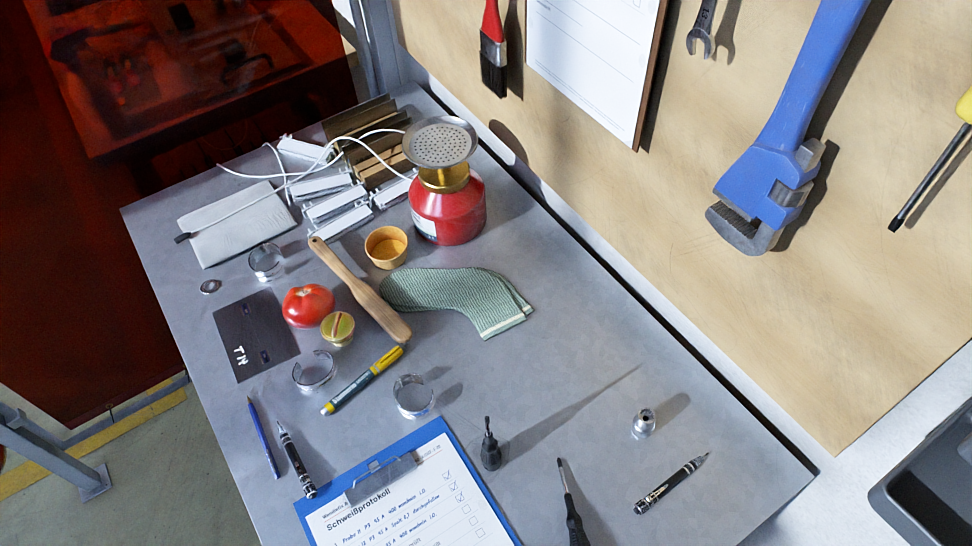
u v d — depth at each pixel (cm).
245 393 92.7
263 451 87.2
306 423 89.5
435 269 104.2
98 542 165.2
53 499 172.5
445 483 83.1
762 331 73.5
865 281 57.4
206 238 109.7
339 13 165.3
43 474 176.8
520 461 85.0
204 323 100.5
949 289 50.7
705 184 69.5
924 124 46.0
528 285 102.5
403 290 101.9
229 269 106.9
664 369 92.4
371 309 96.6
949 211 47.6
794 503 93.3
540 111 92.5
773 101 56.4
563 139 90.8
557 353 94.7
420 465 84.7
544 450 85.7
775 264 66.2
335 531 79.9
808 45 46.1
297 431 88.8
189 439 181.5
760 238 59.7
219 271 106.8
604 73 71.4
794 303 66.7
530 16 78.5
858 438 74.6
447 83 116.6
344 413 90.2
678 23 61.5
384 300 101.3
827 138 53.5
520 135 101.7
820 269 61.3
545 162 98.9
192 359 96.5
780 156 52.3
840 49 44.7
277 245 109.8
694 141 67.7
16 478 176.4
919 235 50.6
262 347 97.2
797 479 82.1
